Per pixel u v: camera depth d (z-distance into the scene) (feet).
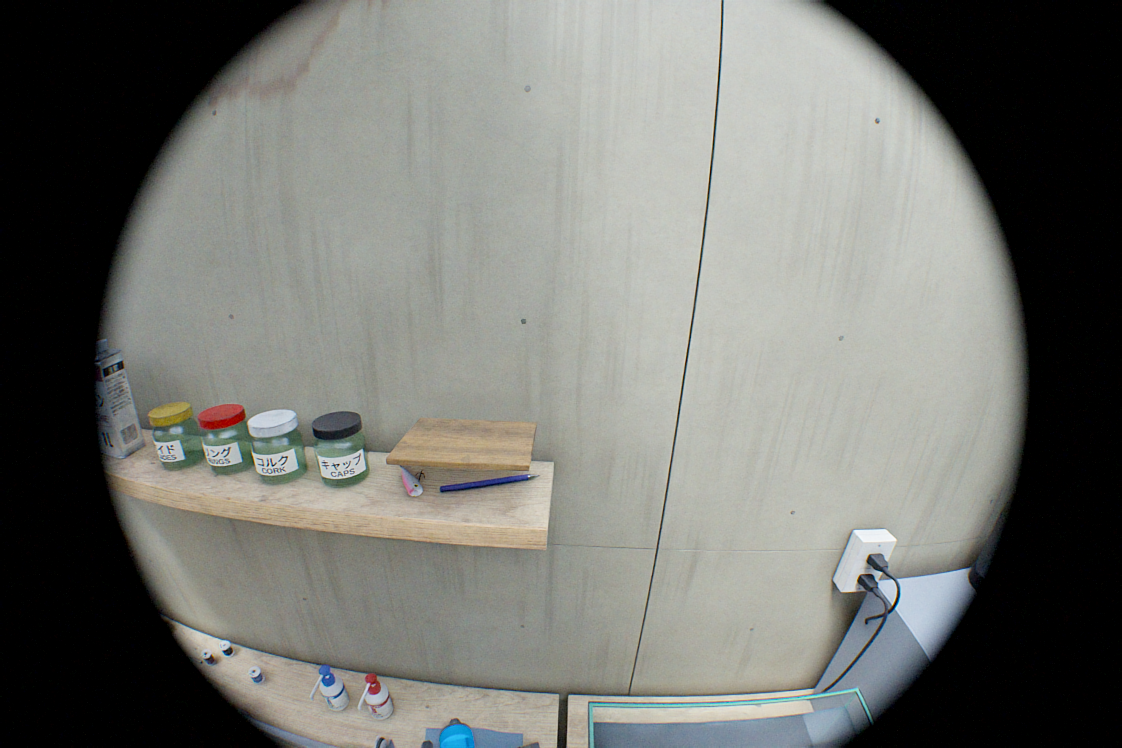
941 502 2.102
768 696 2.639
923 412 1.917
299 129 1.578
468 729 2.270
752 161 1.577
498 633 2.520
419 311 1.835
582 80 1.501
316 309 1.846
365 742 2.231
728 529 2.183
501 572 2.336
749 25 1.395
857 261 1.689
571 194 1.650
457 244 1.732
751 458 2.031
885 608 1.915
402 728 2.366
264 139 1.590
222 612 2.644
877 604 2.104
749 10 1.372
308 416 2.037
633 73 1.485
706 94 1.499
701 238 1.690
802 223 1.649
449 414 2.004
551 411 1.980
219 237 1.739
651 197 1.643
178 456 1.727
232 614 2.638
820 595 2.347
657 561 2.272
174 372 1.984
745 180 1.604
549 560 2.293
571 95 1.522
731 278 1.740
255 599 2.551
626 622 2.447
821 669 2.608
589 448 2.042
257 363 1.948
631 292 1.776
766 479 2.070
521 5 1.407
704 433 1.992
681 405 1.948
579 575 2.324
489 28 1.440
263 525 2.307
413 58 1.483
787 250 1.690
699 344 1.844
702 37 1.424
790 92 1.476
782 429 1.972
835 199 1.607
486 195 1.661
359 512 1.600
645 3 1.389
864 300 1.744
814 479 2.064
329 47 1.461
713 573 2.293
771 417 1.952
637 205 1.656
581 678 2.656
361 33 1.444
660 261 1.728
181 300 1.846
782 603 2.371
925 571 2.285
